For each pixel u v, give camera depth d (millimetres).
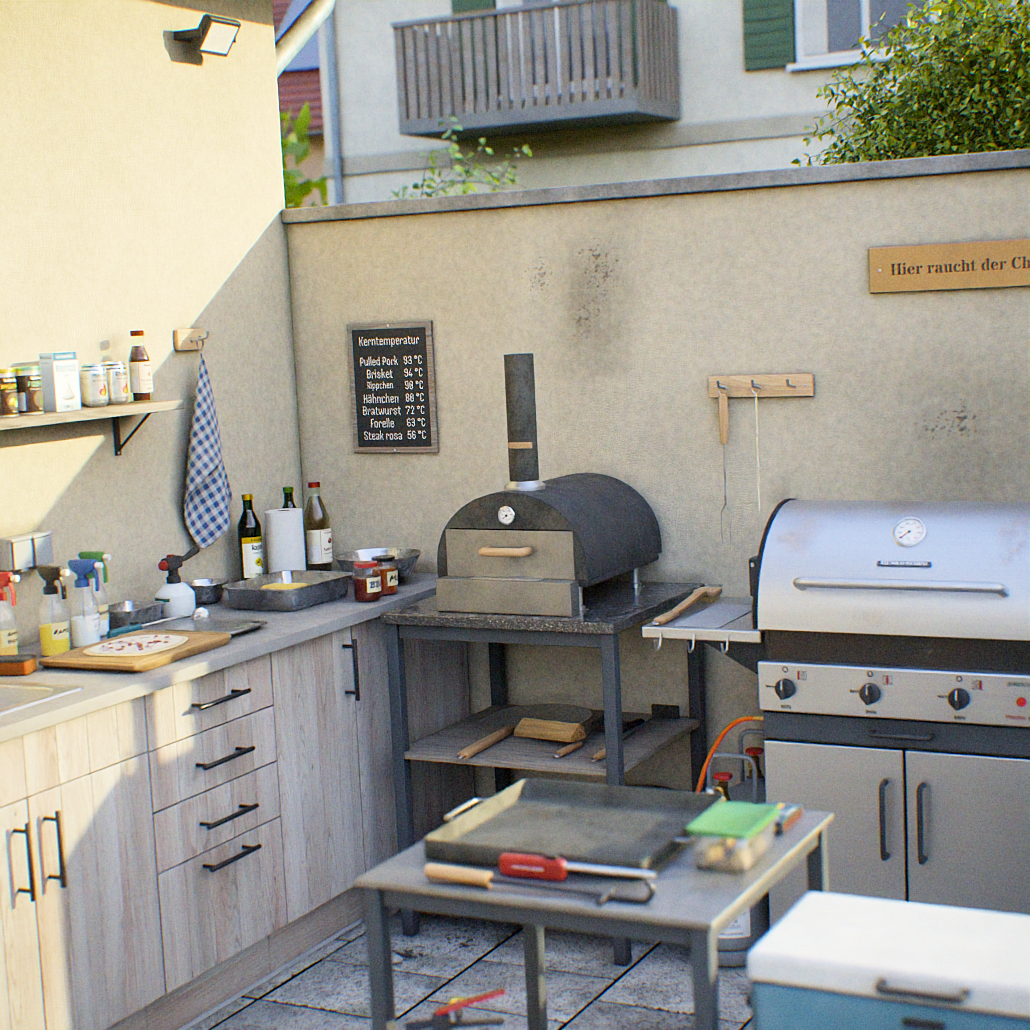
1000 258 4592
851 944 2677
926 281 4686
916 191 4685
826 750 4337
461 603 4781
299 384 5647
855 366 4819
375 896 2906
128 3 4912
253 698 4479
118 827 4024
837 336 4831
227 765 4386
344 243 5505
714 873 2849
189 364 5172
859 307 4794
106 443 4853
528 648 5390
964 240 4644
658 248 5035
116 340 4885
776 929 2755
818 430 4889
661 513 5134
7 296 4510
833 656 4322
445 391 5408
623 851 2975
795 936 2721
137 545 4974
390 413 5492
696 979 2659
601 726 4948
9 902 3718
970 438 4702
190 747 4254
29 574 4593
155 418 5037
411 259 5404
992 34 5633
